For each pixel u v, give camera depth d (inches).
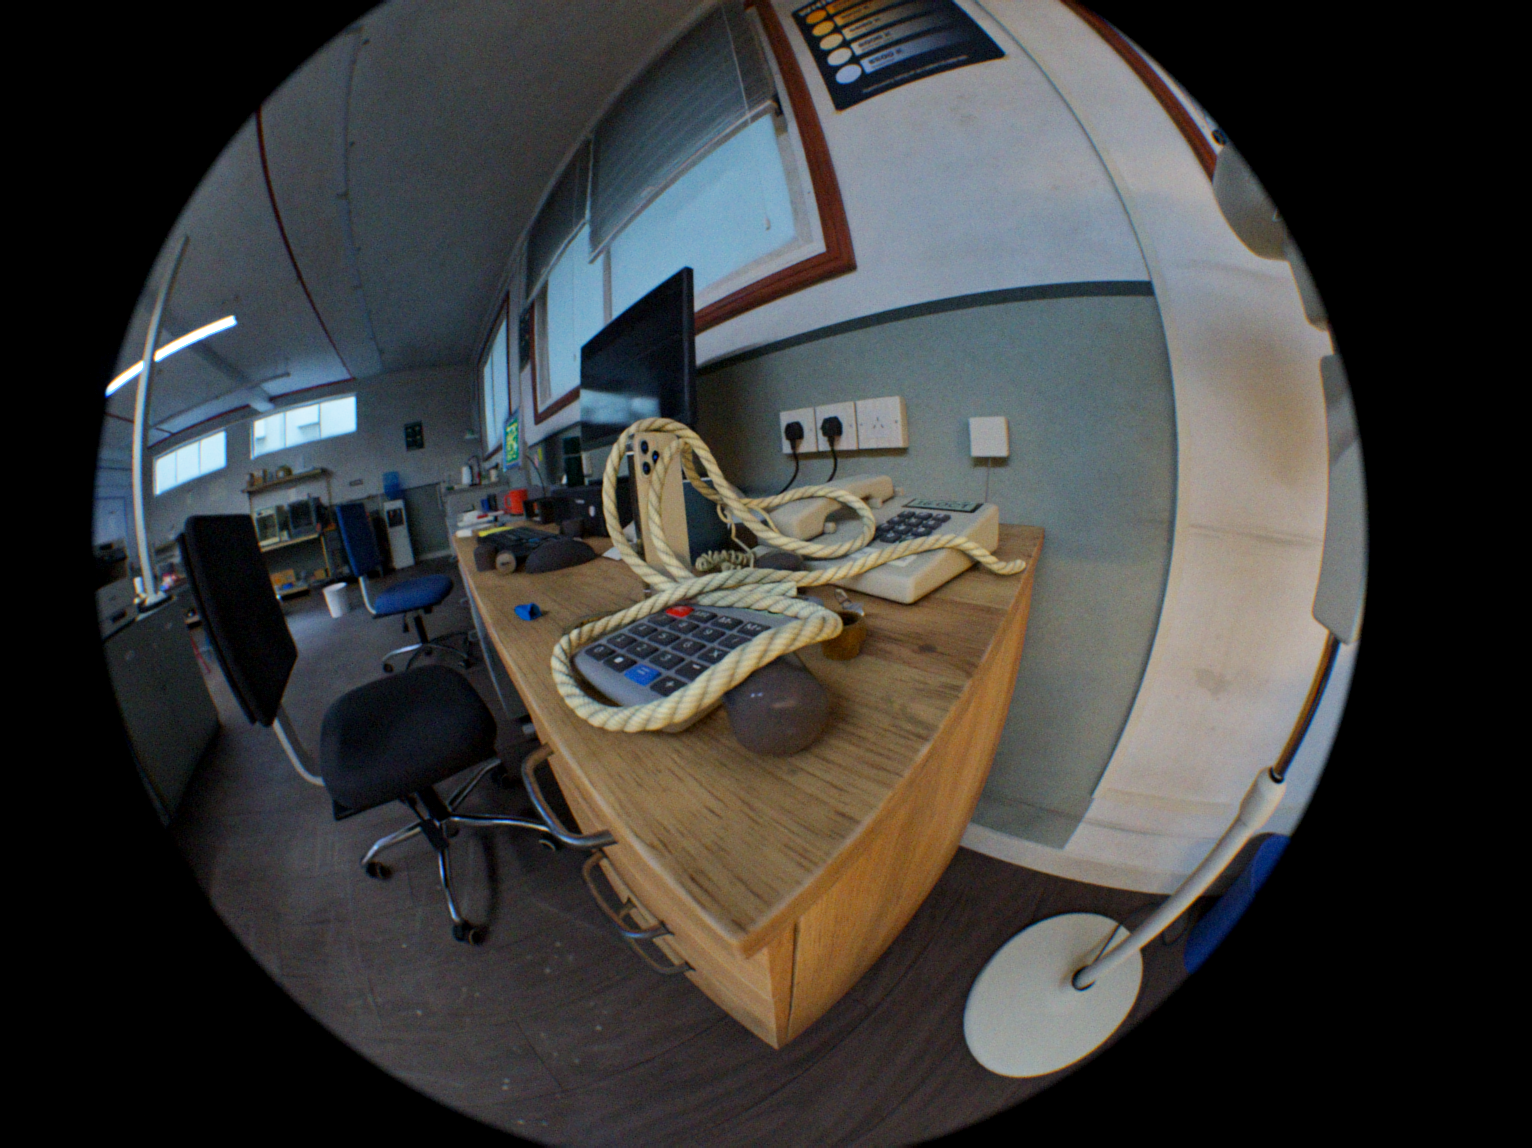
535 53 24.13
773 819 4.45
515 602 14.54
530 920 19.35
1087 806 15.94
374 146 26.93
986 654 7.66
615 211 41.08
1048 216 12.66
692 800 4.92
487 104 32.90
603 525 26.94
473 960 13.37
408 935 12.86
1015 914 14.91
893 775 4.89
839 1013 11.54
